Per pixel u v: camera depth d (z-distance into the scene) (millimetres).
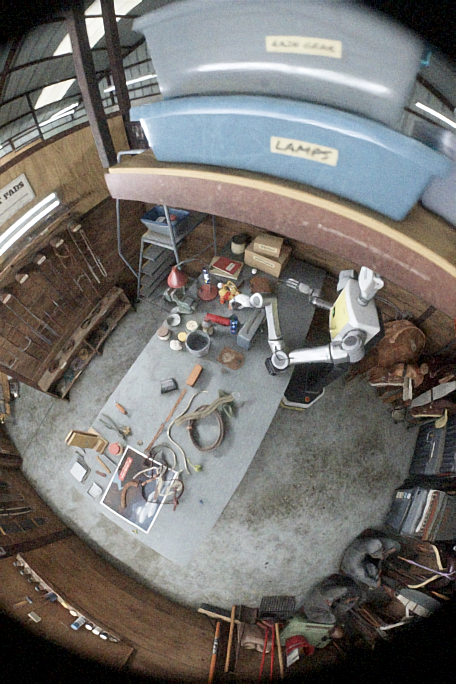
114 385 2341
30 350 1684
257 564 1314
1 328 1316
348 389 2083
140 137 1614
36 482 1663
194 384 1375
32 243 1217
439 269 296
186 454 1156
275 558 1336
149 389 1367
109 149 479
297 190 366
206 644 520
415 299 1490
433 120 1317
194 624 774
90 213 1735
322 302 1517
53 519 1385
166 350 1508
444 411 1383
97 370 2438
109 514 937
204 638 598
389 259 363
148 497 1014
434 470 1213
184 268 3038
